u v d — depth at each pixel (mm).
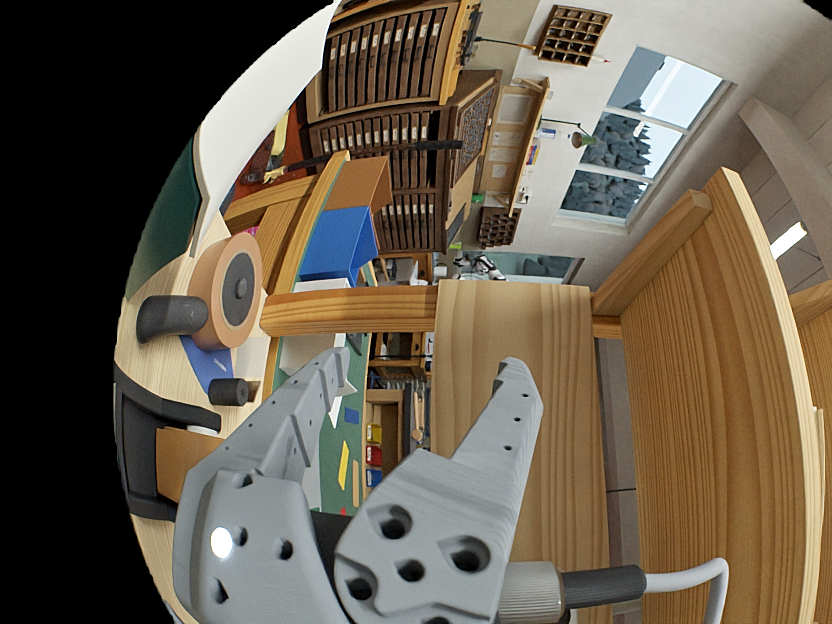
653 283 390
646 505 401
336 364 94
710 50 1348
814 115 1525
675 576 61
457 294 419
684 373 337
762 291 233
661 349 378
